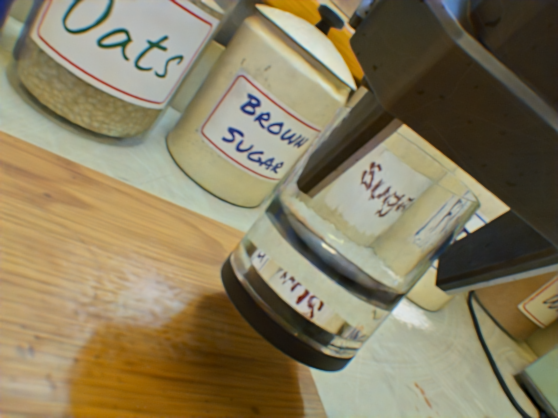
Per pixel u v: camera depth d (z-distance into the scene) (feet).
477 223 1.541
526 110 0.257
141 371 0.536
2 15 0.958
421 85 0.274
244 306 0.528
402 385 1.109
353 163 0.409
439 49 0.252
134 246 0.722
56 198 0.680
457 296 2.348
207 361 0.628
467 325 2.016
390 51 0.285
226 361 0.655
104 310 0.572
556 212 0.303
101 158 0.985
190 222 0.910
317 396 0.737
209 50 1.485
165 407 0.519
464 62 0.251
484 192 1.516
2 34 1.123
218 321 0.718
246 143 1.150
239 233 1.024
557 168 0.277
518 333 2.438
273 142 1.162
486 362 1.764
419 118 0.293
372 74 0.302
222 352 0.665
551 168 0.279
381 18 0.288
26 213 0.610
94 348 0.516
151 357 0.565
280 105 1.099
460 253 0.509
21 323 0.474
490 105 0.264
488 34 0.243
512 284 2.435
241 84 1.099
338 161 0.417
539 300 2.327
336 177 0.439
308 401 0.710
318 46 1.068
